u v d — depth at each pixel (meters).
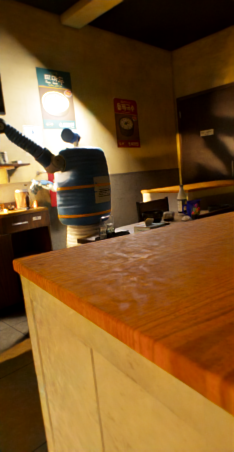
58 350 0.638
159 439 0.380
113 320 0.389
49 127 3.301
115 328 0.387
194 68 4.411
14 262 0.739
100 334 0.452
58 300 0.571
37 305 0.703
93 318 0.434
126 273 0.561
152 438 0.393
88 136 3.664
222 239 0.748
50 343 0.674
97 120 3.743
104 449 0.527
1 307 2.635
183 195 2.474
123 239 0.861
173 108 4.733
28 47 3.092
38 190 3.064
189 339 0.323
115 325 0.385
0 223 2.590
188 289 0.458
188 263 0.584
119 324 0.378
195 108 4.513
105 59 3.774
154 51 4.370
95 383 0.506
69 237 2.648
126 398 0.432
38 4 3.071
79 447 0.638
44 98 3.241
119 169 4.035
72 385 0.606
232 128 4.194
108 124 3.865
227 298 0.413
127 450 0.458
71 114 3.481
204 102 4.400
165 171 4.678
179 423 0.341
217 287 0.455
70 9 3.181
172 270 0.553
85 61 3.573
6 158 2.907
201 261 0.589
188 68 4.475
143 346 0.342
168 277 0.518
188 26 3.861
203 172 4.617
